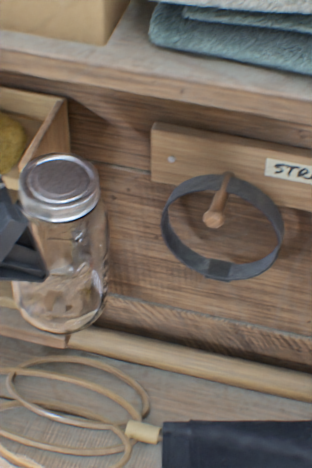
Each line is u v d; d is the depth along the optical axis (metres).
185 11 0.753
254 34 0.768
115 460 1.234
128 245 1.257
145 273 1.283
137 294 1.315
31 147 1.053
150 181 1.173
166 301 1.309
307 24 0.732
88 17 0.779
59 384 1.316
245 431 1.248
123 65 0.776
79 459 1.235
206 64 0.777
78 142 1.163
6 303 1.217
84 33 0.790
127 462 1.217
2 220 0.834
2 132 1.112
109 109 1.117
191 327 1.330
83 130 1.149
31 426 1.269
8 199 0.954
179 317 1.323
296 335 1.287
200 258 1.192
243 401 1.297
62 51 0.789
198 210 1.183
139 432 1.238
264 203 1.094
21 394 1.304
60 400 1.297
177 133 1.092
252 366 1.294
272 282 1.230
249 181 1.106
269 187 1.104
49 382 1.318
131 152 1.151
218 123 1.088
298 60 0.750
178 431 1.239
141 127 1.122
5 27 0.808
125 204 1.210
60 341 1.193
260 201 1.091
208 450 1.212
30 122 1.138
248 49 0.761
